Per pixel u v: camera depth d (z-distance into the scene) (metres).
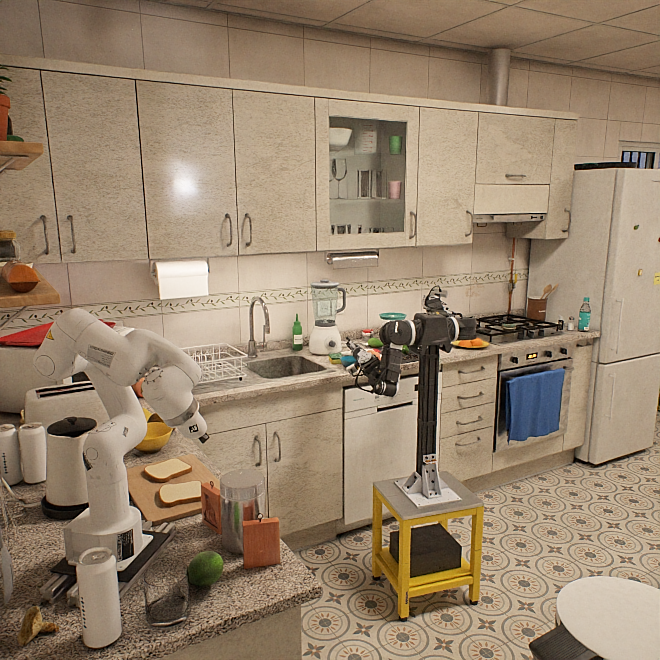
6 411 2.243
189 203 2.533
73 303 2.687
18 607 1.180
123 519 1.264
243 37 2.843
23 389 2.200
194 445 1.953
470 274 3.845
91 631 1.054
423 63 3.368
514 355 3.319
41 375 1.203
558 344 3.487
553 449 3.683
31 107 2.185
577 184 3.668
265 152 2.658
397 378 2.300
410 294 3.632
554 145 3.541
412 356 3.059
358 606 2.534
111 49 2.575
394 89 3.306
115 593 1.067
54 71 2.213
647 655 1.323
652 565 2.818
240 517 1.323
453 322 2.381
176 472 1.692
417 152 3.065
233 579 1.257
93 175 2.328
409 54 3.312
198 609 1.166
